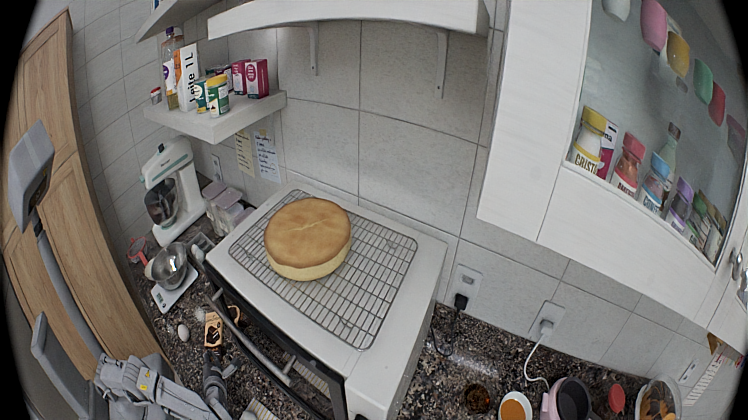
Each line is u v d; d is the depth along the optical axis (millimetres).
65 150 382
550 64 157
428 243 590
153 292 722
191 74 573
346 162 698
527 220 221
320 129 693
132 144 1056
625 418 439
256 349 390
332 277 503
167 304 704
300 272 454
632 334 438
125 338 850
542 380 636
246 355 638
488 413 588
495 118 206
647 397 348
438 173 585
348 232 525
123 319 843
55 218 356
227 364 632
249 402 568
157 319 666
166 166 888
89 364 541
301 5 277
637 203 151
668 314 338
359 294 478
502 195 225
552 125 176
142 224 1248
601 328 498
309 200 592
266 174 892
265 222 579
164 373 541
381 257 551
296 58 630
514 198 220
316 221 537
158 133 1250
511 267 585
